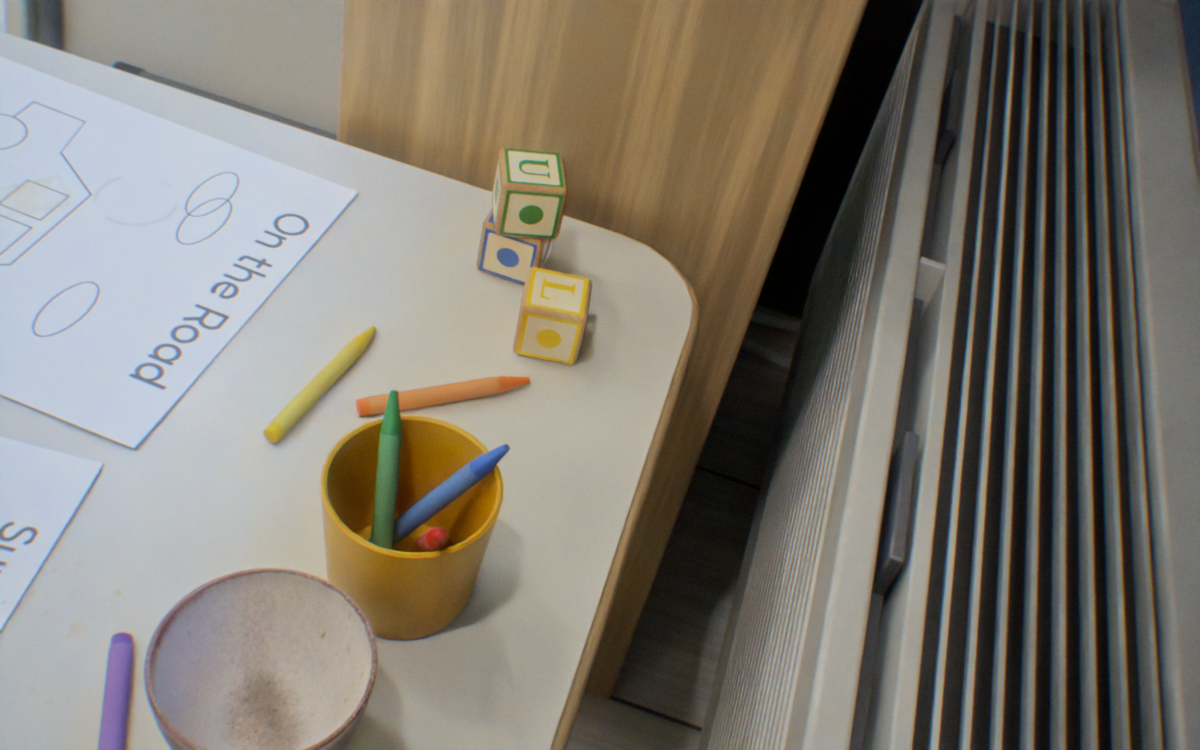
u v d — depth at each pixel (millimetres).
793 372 1192
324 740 422
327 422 597
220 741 464
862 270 902
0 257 629
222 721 469
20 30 1379
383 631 517
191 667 463
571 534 579
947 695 599
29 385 576
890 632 606
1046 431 744
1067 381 780
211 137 726
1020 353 790
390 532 521
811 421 905
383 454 513
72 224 656
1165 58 986
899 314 746
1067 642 636
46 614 500
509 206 649
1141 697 570
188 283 642
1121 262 801
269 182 709
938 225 868
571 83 704
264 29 1345
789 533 821
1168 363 714
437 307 667
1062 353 719
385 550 474
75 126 711
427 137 754
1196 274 782
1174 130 907
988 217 890
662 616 1166
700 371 817
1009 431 675
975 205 898
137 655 496
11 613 497
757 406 1385
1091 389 779
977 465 712
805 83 666
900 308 750
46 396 573
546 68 702
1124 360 740
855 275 938
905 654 572
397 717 499
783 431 1098
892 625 607
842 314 946
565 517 585
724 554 1231
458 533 553
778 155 698
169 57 1391
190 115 740
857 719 575
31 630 494
